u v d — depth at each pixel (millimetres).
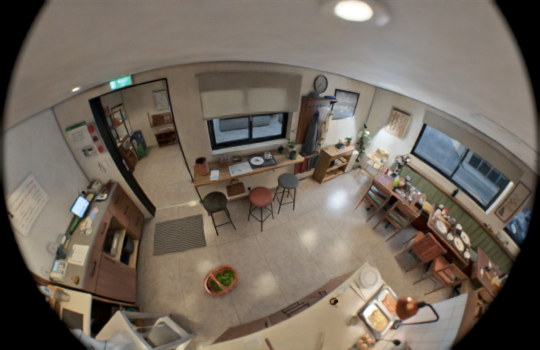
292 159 1873
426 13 53
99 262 434
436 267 608
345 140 2861
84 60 129
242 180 2135
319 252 1551
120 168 1156
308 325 415
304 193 2549
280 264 1421
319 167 2714
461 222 795
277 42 447
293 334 369
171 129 3507
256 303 972
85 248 375
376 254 1376
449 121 1115
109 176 1079
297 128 2060
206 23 226
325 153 2487
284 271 1338
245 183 2198
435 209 1137
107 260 542
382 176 1925
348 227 1867
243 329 543
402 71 387
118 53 223
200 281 1100
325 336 330
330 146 2650
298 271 1334
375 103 2554
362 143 3071
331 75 1800
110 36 114
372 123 2748
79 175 737
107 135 957
